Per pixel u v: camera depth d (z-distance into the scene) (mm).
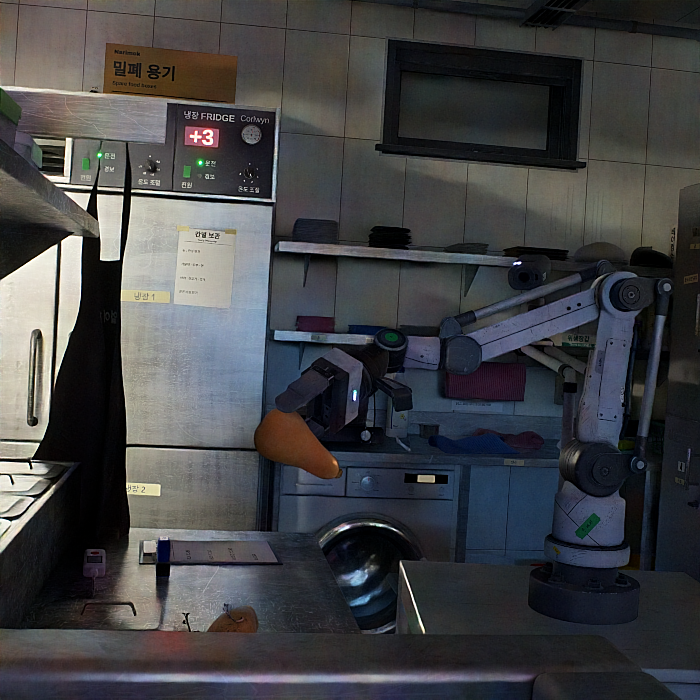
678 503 3108
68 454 1838
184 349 2908
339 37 3730
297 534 1881
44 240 1688
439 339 1355
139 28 3618
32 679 305
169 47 3636
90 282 1878
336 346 3770
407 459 3182
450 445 3354
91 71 3597
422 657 332
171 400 2907
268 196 2926
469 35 3806
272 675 316
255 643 337
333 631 1296
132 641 331
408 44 3768
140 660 314
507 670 329
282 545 1781
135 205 2872
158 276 2889
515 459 3236
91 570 1476
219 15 3660
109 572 1524
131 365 2886
